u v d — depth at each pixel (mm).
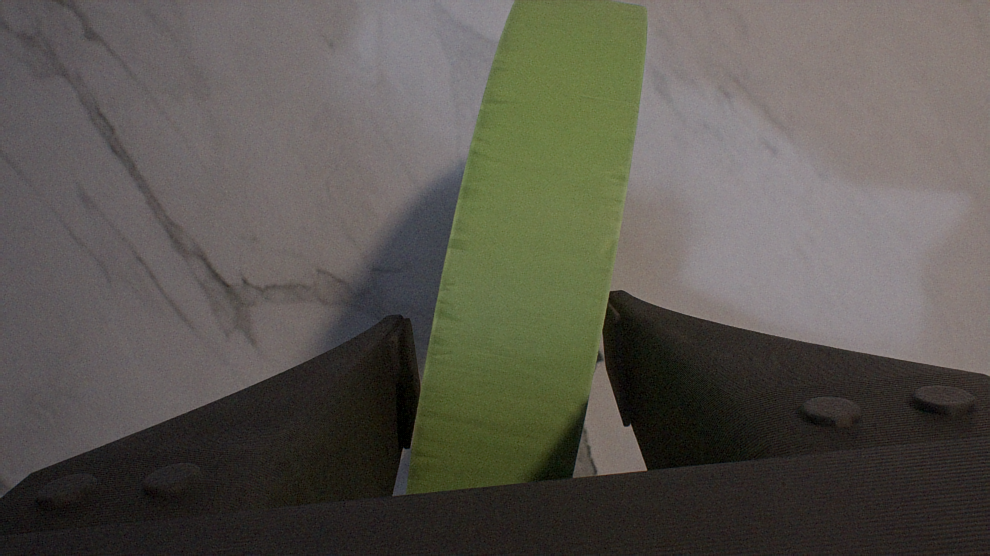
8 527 60
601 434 243
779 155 226
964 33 217
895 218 226
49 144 246
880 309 230
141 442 74
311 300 246
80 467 69
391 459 110
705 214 231
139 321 252
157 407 255
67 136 245
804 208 228
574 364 107
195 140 242
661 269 234
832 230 228
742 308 234
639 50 124
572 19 130
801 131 225
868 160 224
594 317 107
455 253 108
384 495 102
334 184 240
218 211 244
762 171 228
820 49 221
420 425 110
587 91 117
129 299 251
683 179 230
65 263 251
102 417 258
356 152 238
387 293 243
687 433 75
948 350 230
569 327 107
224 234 245
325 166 239
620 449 243
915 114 222
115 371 255
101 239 249
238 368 251
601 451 244
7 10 241
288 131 239
